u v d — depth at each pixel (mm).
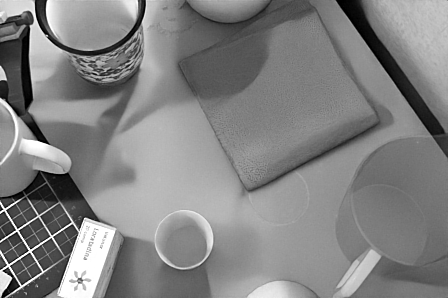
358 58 865
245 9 843
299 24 862
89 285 688
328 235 814
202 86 837
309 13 866
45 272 797
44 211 813
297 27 861
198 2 846
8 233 807
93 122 842
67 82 854
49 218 811
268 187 826
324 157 835
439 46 785
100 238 696
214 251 808
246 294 797
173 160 832
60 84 853
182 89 853
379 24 886
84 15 828
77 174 827
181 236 810
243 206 821
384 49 910
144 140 838
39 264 799
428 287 801
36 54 862
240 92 843
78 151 834
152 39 868
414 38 826
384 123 846
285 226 816
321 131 820
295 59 853
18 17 704
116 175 828
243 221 816
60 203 816
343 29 873
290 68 850
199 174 829
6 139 826
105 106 847
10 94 741
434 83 840
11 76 728
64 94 850
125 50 755
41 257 801
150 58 862
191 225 806
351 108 830
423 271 805
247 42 856
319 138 818
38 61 859
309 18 864
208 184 826
